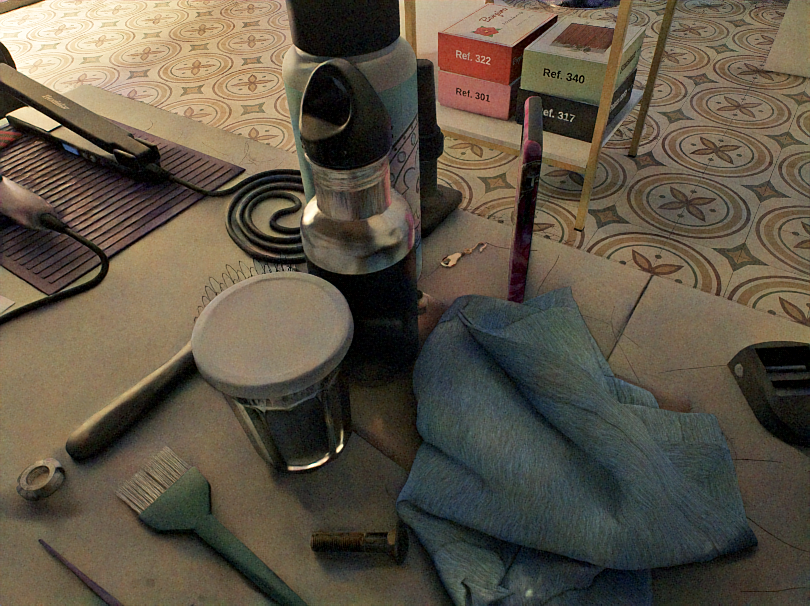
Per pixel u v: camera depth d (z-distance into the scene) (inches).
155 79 112.09
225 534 13.25
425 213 21.45
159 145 27.09
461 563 12.11
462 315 16.42
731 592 12.13
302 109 11.94
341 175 11.98
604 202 76.06
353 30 13.29
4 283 20.50
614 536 11.60
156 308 19.21
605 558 11.46
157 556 13.22
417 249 18.62
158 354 17.72
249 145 26.95
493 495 12.62
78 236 20.43
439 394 13.71
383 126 11.67
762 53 108.07
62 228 20.64
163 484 14.32
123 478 14.70
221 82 109.65
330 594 12.46
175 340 18.11
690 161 82.28
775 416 14.48
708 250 68.13
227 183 24.63
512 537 12.04
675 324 17.65
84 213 23.27
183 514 13.64
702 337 17.23
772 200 74.68
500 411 13.66
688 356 16.73
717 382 16.02
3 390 16.97
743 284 63.73
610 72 58.11
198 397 16.46
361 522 13.59
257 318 12.63
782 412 14.46
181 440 15.44
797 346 15.61
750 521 13.19
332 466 14.68
